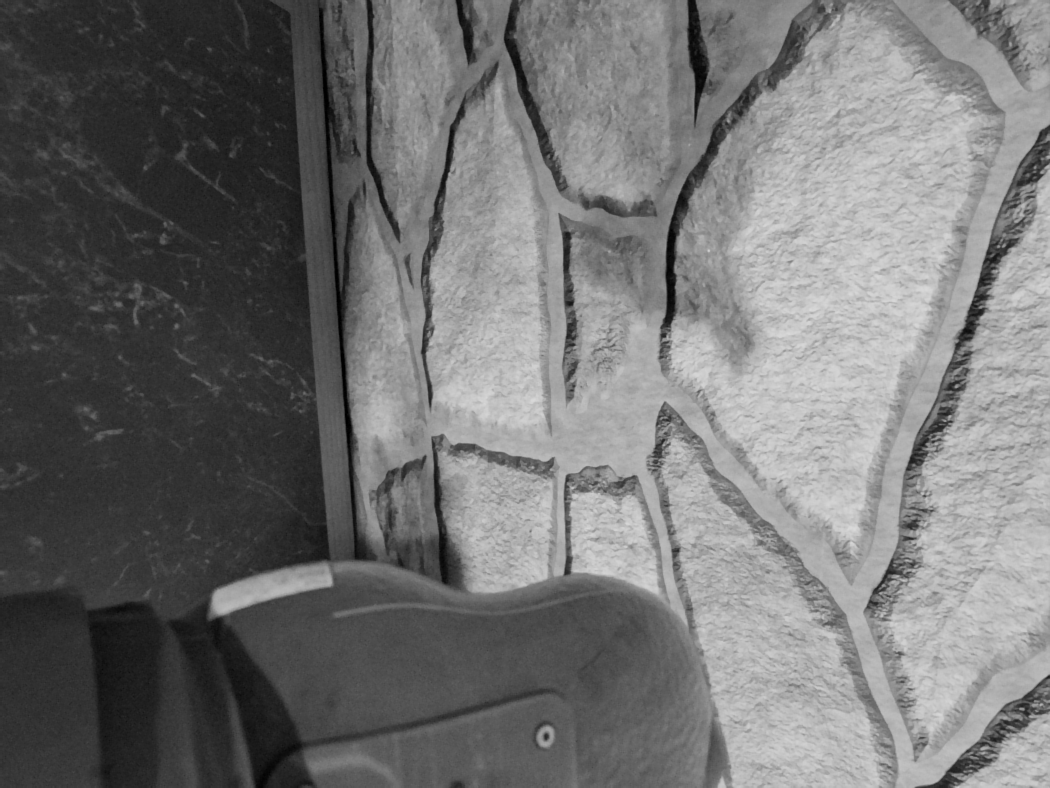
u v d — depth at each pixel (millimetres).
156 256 253
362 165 331
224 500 287
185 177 264
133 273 245
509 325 270
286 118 313
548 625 71
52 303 218
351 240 347
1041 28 139
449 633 63
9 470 207
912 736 177
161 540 259
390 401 339
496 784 57
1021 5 141
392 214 318
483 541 299
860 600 183
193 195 268
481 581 304
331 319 348
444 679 59
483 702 60
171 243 259
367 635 59
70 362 224
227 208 284
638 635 75
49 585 219
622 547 242
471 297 285
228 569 289
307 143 327
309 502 336
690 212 206
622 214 224
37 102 211
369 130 323
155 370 255
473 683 61
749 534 205
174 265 261
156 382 255
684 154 205
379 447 352
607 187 227
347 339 361
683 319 213
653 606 82
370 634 59
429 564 332
